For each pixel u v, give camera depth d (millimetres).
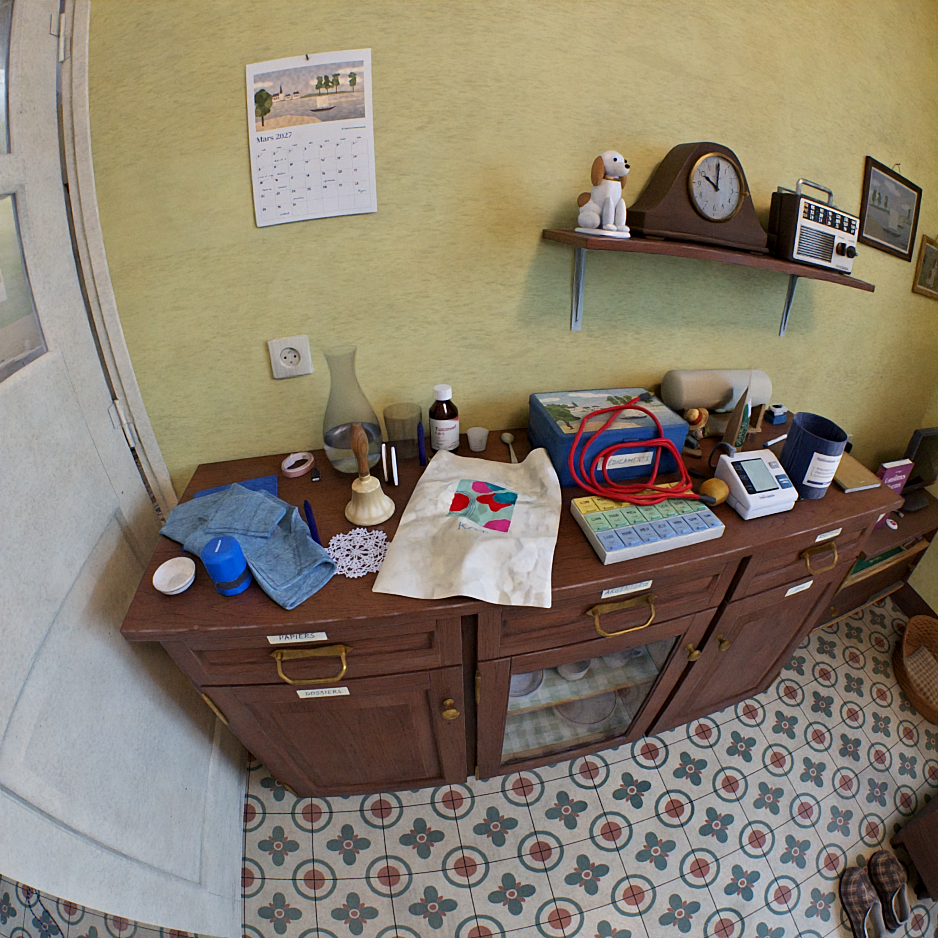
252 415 847
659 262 817
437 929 747
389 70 550
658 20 525
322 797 1046
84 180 511
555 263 792
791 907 638
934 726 931
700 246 672
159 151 536
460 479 771
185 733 832
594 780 1086
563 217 744
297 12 455
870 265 873
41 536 506
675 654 816
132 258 625
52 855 308
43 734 408
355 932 726
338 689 667
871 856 661
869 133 652
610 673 988
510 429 960
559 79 594
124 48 400
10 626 401
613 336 894
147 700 722
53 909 527
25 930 417
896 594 1452
